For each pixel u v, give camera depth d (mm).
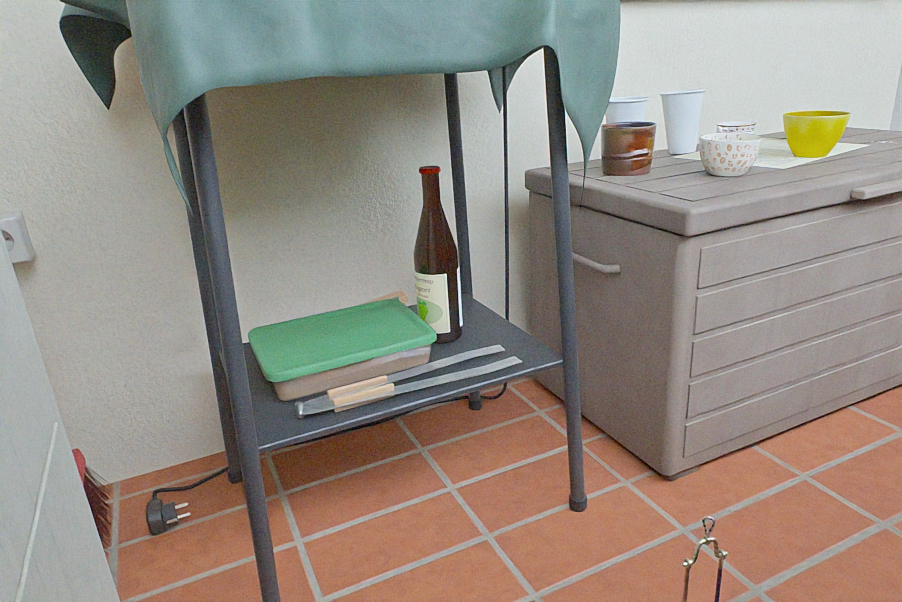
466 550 903
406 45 605
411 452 1134
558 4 600
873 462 1030
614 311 1022
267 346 877
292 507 1014
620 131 1017
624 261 974
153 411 1097
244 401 697
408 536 937
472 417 1230
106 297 1011
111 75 856
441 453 1126
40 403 413
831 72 1547
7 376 343
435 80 1132
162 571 901
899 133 1283
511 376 858
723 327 939
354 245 1161
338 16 564
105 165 955
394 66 605
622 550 885
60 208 947
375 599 831
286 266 1119
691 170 1058
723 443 1024
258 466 727
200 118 605
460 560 886
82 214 962
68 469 434
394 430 1204
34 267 956
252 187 1055
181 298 1060
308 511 1002
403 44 603
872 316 1089
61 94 906
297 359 833
